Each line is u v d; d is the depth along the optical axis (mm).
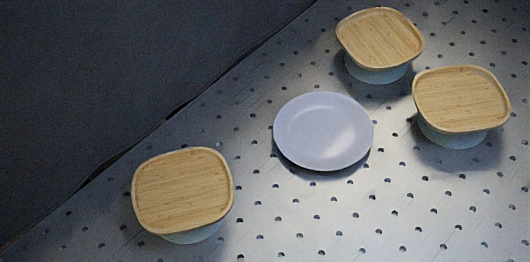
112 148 1139
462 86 1150
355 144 1140
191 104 1233
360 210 1058
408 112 1195
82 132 1054
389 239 1019
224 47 1241
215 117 1208
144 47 1050
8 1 798
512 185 1077
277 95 1238
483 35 1326
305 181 1101
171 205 1008
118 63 1016
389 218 1045
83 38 934
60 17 881
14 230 1041
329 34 1349
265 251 1015
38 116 940
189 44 1138
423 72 1159
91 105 1033
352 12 1393
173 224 984
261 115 1206
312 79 1263
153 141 1175
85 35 933
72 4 882
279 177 1109
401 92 1231
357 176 1103
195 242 1030
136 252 1024
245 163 1133
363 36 1249
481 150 1129
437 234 1021
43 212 1068
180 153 1064
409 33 1249
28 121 928
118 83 1044
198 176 1043
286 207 1068
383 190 1082
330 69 1279
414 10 1388
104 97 1042
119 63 1017
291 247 1018
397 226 1034
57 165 1032
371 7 1401
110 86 1035
